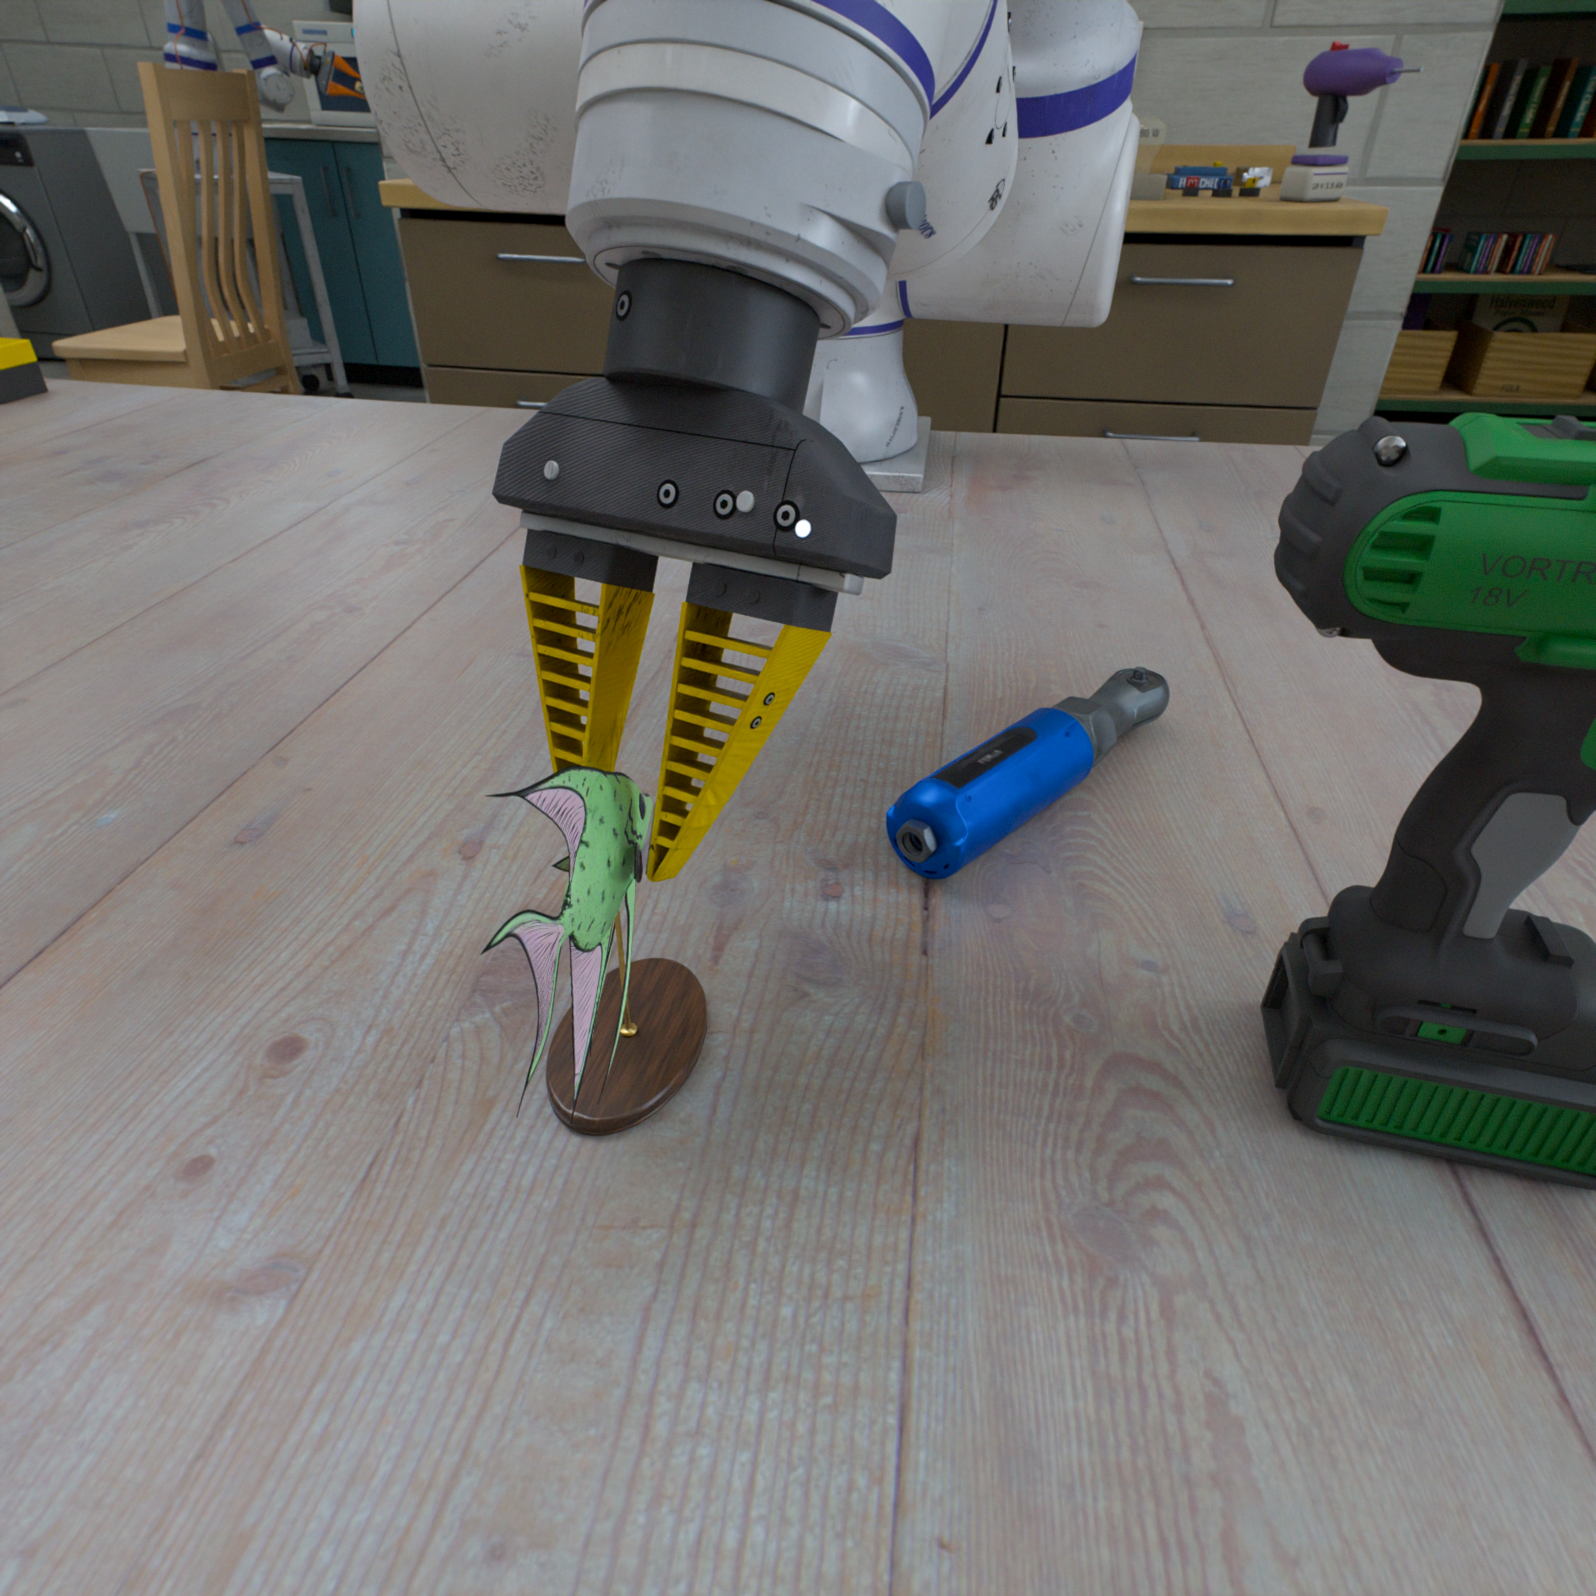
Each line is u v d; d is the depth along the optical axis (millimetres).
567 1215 331
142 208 4252
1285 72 1943
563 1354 295
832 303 298
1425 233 2037
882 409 978
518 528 870
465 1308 306
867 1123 362
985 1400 286
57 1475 270
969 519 908
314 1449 275
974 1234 328
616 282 325
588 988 341
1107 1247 325
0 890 463
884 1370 292
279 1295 309
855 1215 332
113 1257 319
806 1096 372
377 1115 363
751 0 259
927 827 457
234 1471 271
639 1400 285
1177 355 1661
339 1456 273
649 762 561
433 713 603
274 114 4537
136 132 4095
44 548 808
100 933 440
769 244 276
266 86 3676
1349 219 1524
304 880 472
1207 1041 398
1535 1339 305
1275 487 995
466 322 1803
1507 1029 325
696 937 442
